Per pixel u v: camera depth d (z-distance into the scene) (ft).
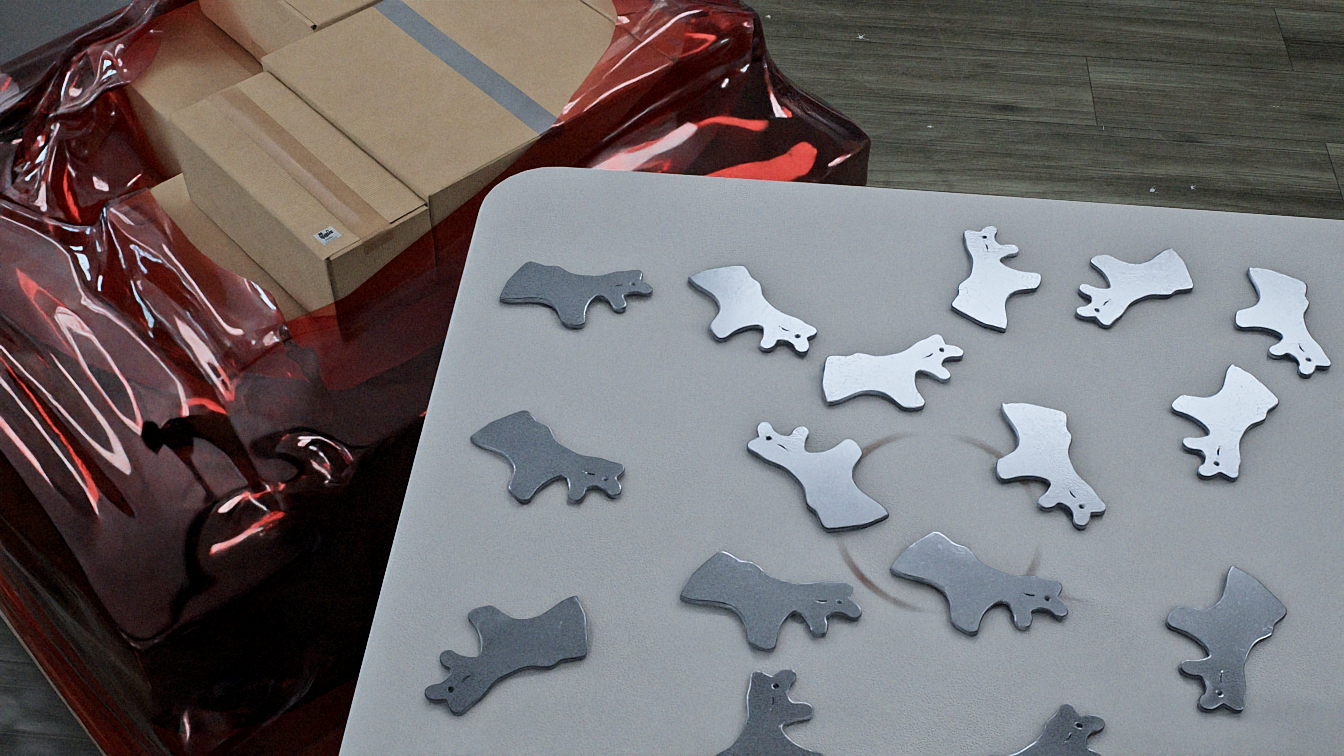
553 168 3.214
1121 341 2.893
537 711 2.349
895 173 7.548
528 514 2.603
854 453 2.683
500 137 4.547
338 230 4.304
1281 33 8.404
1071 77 8.098
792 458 2.674
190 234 4.791
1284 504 2.634
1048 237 3.087
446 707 2.351
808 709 2.343
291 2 4.991
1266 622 2.456
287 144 4.547
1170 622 2.455
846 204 3.146
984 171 7.567
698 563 2.539
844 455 2.680
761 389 2.801
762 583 2.497
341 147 4.548
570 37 4.889
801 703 2.350
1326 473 2.682
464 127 4.578
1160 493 2.648
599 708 2.354
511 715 2.343
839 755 2.304
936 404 2.781
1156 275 2.999
